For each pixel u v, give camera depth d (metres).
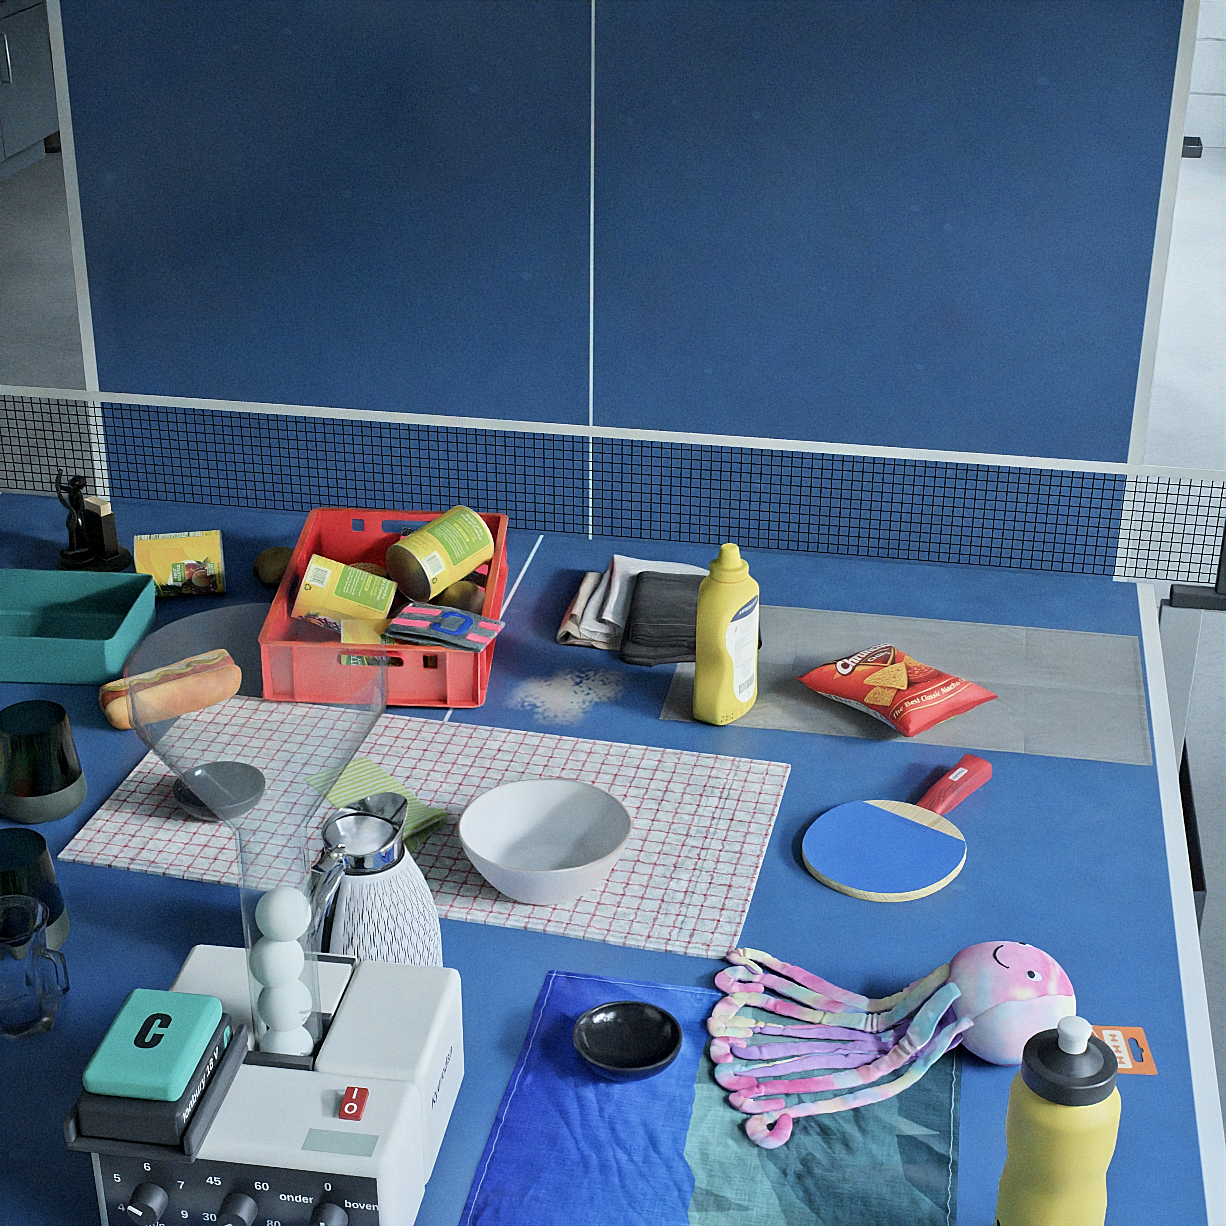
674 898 1.843
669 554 2.520
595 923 1.808
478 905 1.832
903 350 2.720
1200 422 5.026
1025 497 2.773
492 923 1.811
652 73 2.631
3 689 2.205
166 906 1.837
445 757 2.068
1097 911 1.832
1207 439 4.923
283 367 2.901
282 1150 1.383
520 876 1.777
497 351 2.830
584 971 1.751
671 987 1.729
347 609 2.242
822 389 2.764
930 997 1.718
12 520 2.612
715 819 1.963
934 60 2.559
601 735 2.116
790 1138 1.559
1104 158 2.569
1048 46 2.526
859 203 2.650
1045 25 2.517
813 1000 1.703
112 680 2.205
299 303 2.856
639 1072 1.590
